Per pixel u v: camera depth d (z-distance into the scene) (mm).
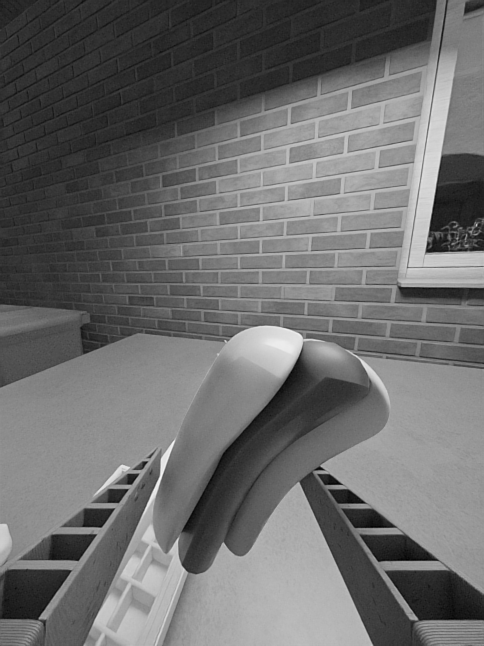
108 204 1280
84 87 1184
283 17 805
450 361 823
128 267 1317
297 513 294
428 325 826
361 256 861
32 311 1286
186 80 980
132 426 465
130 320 1401
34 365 1144
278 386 53
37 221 1546
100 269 1408
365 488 326
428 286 775
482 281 745
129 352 893
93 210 1332
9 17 2024
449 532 270
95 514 71
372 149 787
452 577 51
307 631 198
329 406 57
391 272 835
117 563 69
